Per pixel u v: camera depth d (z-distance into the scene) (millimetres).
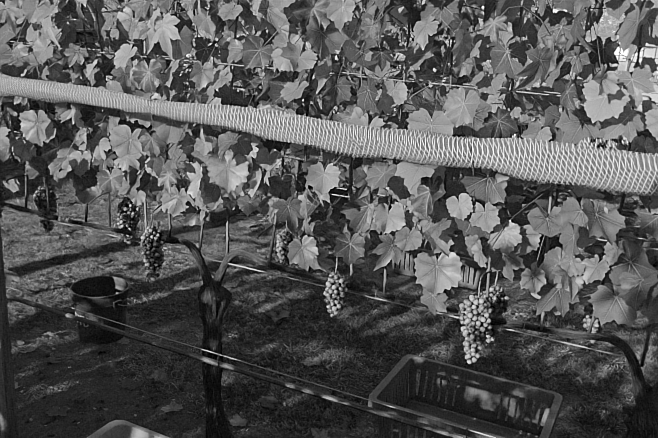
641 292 1449
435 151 1421
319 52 1637
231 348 3105
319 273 4027
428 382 2715
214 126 1832
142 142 1934
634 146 1556
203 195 1911
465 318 1673
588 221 1426
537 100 1743
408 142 1443
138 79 1838
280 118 1574
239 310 3478
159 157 1940
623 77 1374
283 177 2016
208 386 2190
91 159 2098
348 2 1616
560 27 1464
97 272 3877
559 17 1475
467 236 1653
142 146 1931
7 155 2181
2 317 2175
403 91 1524
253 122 1599
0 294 2153
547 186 1889
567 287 1535
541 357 3169
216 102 1820
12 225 4547
